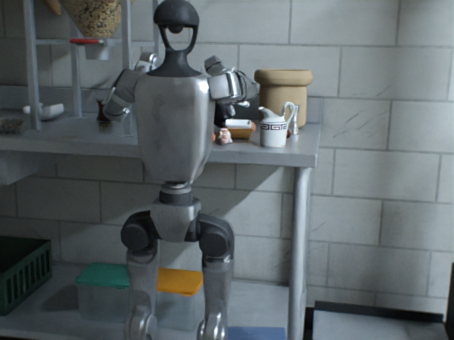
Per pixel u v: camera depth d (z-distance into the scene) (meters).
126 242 1.640
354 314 2.275
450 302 2.113
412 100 2.166
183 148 1.515
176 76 1.483
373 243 2.312
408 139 2.200
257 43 2.228
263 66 2.242
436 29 2.098
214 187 2.387
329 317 2.246
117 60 2.347
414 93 2.160
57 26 2.364
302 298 2.280
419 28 2.108
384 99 2.184
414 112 2.174
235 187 2.370
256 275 2.437
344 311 2.279
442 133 2.172
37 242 2.416
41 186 2.536
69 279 2.421
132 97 1.557
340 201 2.300
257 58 2.240
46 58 2.403
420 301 2.328
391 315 2.246
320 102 2.209
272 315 2.137
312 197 2.318
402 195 2.249
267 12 2.196
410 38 2.121
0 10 2.395
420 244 2.278
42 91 2.414
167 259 2.498
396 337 2.108
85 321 2.072
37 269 2.444
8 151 1.863
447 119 2.158
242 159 1.673
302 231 1.728
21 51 2.417
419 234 2.270
